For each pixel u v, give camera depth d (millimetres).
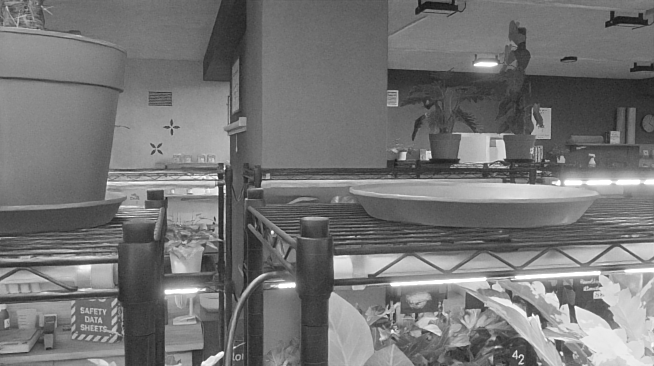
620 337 540
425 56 6411
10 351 2736
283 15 2166
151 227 367
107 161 510
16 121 433
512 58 3220
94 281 496
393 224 513
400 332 1862
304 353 391
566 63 6857
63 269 490
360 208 661
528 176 1953
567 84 8042
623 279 839
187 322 3233
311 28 2194
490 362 1930
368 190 649
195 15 4501
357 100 2250
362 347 708
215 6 4214
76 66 451
